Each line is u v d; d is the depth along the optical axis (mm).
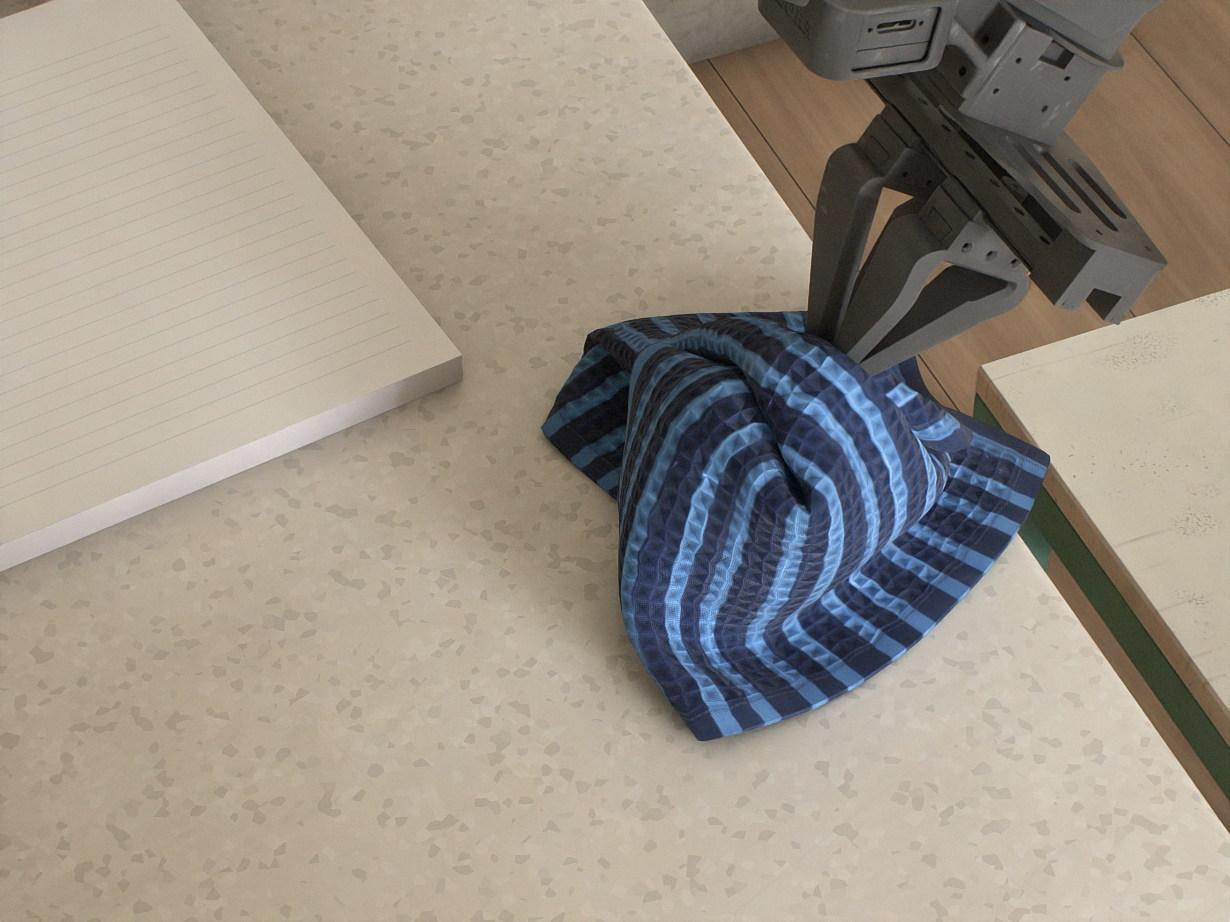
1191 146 2634
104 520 1108
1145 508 1280
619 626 1077
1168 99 2677
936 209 978
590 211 1228
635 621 1034
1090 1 939
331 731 1045
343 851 1010
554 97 1278
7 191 1220
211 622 1080
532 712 1050
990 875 1001
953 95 958
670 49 1300
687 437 1015
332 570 1096
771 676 1054
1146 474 1294
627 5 1320
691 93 1279
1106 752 1036
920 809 1020
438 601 1086
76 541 1107
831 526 1001
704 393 1019
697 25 2690
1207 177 2606
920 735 1042
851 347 1007
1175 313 1362
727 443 1007
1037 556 1402
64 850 1012
